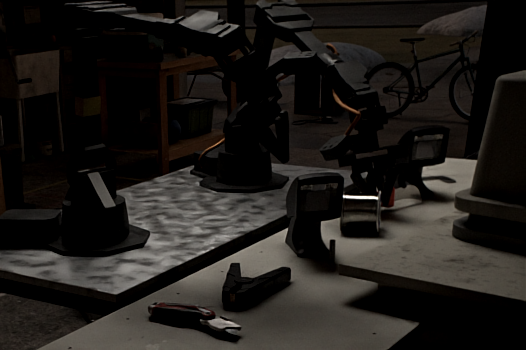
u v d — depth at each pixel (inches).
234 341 50.21
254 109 56.89
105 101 282.71
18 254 70.77
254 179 88.05
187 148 285.84
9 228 72.53
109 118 344.29
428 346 72.63
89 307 63.15
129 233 73.87
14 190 243.70
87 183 70.77
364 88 72.29
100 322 53.64
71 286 63.49
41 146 316.94
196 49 60.20
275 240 67.99
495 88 56.46
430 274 52.89
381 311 53.65
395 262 55.18
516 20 233.58
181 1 323.44
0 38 207.47
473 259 55.13
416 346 72.70
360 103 72.38
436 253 56.50
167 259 68.17
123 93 343.42
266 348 49.15
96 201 71.76
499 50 235.06
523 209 55.17
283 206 81.46
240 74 57.80
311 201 62.87
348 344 49.28
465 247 57.40
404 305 54.43
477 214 57.47
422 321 52.01
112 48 272.55
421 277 52.46
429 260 55.28
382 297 55.83
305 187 62.03
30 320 169.87
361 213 67.77
